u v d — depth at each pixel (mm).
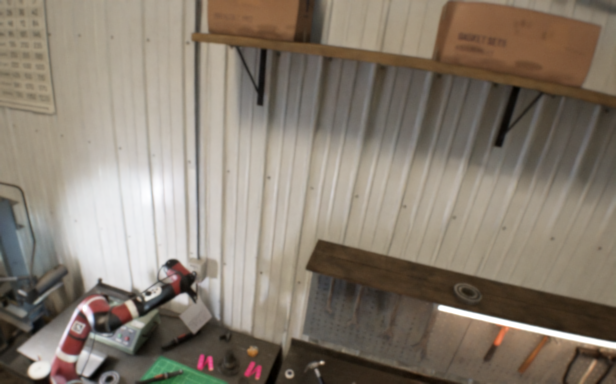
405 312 1833
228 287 2199
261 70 1577
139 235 2240
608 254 1471
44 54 1877
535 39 981
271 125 1697
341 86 1535
